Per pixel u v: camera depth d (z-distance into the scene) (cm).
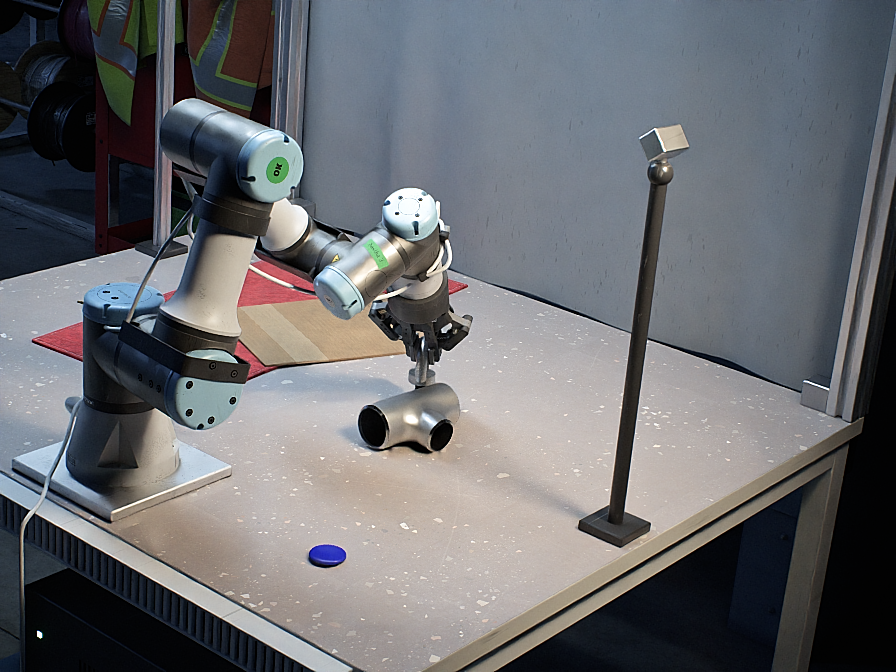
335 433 208.9
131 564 175.4
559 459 207.0
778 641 239.5
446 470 201.6
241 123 175.6
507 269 263.8
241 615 167.7
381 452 204.8
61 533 182.2
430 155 269.7
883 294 220.4
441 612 170.8
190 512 186.5
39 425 204.2
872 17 215.2
